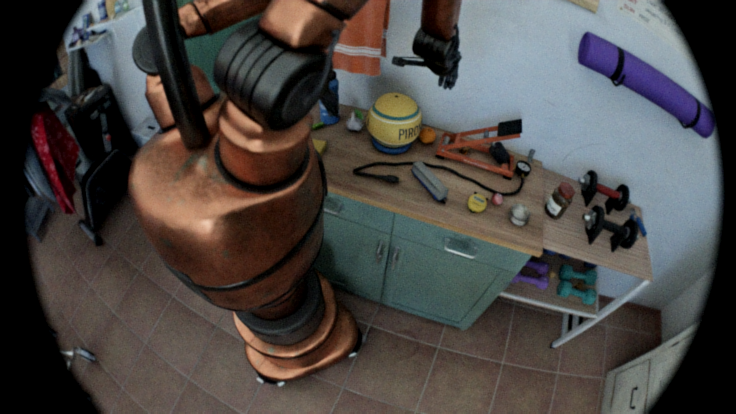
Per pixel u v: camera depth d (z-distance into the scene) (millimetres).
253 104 313
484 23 837
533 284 1207
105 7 1120
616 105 811
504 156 1014
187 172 427
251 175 420
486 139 979
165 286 1538
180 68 362
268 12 281
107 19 1096
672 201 907
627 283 1360
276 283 582
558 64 825
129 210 1876
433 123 1192
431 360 1394
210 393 1182
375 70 1022
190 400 1130
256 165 400
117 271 1542
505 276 1008
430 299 1324
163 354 1266
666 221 984
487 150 1094
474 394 1265
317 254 716
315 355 1041
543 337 1448
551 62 832
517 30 808
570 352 1369
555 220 955
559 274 1222
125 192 1988
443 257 1053
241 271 491
